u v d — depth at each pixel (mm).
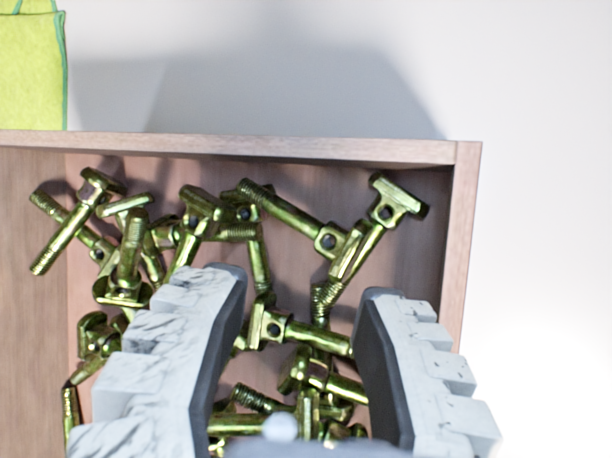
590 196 232
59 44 341
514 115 241
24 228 242
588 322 239
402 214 181
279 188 216
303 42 278
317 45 275
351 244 170
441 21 248
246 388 195
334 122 277
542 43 232
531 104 237
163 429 64
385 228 186
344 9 267
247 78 294
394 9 257
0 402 238
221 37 298
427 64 254
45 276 258
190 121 314
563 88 231
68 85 350
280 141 142
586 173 232
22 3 355
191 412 70
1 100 375
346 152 135
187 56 309
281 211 186
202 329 89
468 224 124
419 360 91
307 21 276
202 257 236
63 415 271
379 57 263
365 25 263
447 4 246
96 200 227
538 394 252
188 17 305
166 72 316
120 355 76
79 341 228
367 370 106
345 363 214
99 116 342
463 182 124
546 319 246
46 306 260
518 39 236
